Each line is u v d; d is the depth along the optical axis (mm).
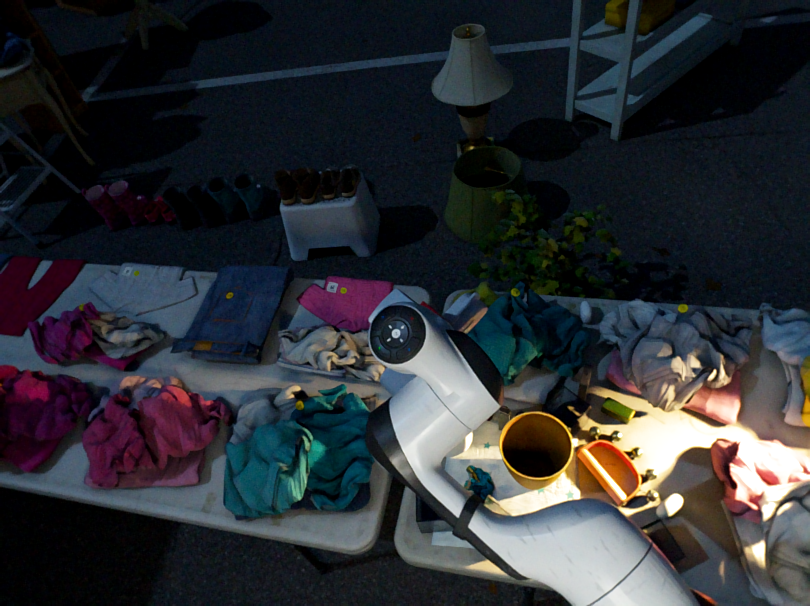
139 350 1638
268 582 1800
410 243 2685
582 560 576
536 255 1758
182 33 4561
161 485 1382
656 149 2883
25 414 1474
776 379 1358
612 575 563
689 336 1300
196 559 1875
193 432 1406
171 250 2882
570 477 1275
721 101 3066
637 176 2774
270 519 1305
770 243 2401
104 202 2916
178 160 3394
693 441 1290
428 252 2632
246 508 1273
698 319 1344
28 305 1863
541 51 3638
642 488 1239
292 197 2496
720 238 2455
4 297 1904
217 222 2972
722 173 2710
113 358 1628
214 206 2945
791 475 1164
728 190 2633
